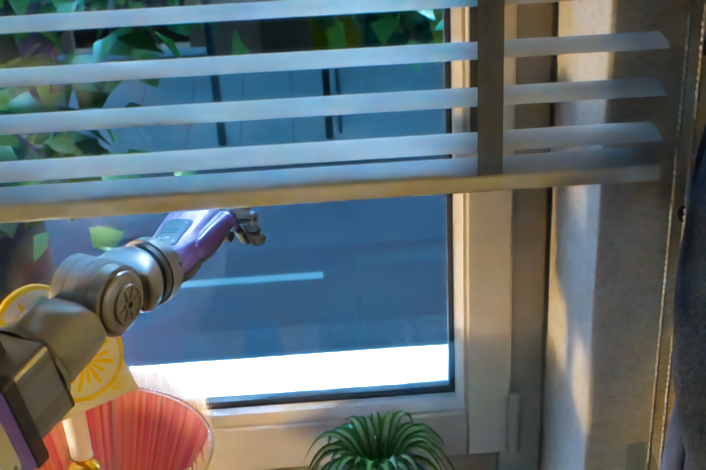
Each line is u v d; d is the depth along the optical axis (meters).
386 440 1.528
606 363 1.349
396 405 1.632
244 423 1.617
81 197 1.132
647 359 1.350
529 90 1.127
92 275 1.167
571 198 1.376
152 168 1.120
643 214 1.255
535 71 1.409
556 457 1.594
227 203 1.136
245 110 1.107
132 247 1.234
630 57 1.164
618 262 1.282
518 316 1.582
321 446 1.640
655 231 1.266
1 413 1.058
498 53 1.080
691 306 1.074
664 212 1.255
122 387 1.344
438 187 1.145
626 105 1.190
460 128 1.423
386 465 1.464
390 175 1.151
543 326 1.595
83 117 1.105
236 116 1.100
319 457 1.511
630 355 1.346
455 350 1.605
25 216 1.127
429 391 1.645
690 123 1.205
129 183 1.154
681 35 1.157
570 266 1.411
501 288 1.533
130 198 1.128
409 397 1.641
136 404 1.513
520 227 1.514
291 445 1.635
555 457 1.601
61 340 1.126
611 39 1.107
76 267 1.175
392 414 1.530
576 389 1.431
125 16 1.056
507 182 1.148
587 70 1.250
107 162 1.131
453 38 1.376
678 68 1.174
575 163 1.160
